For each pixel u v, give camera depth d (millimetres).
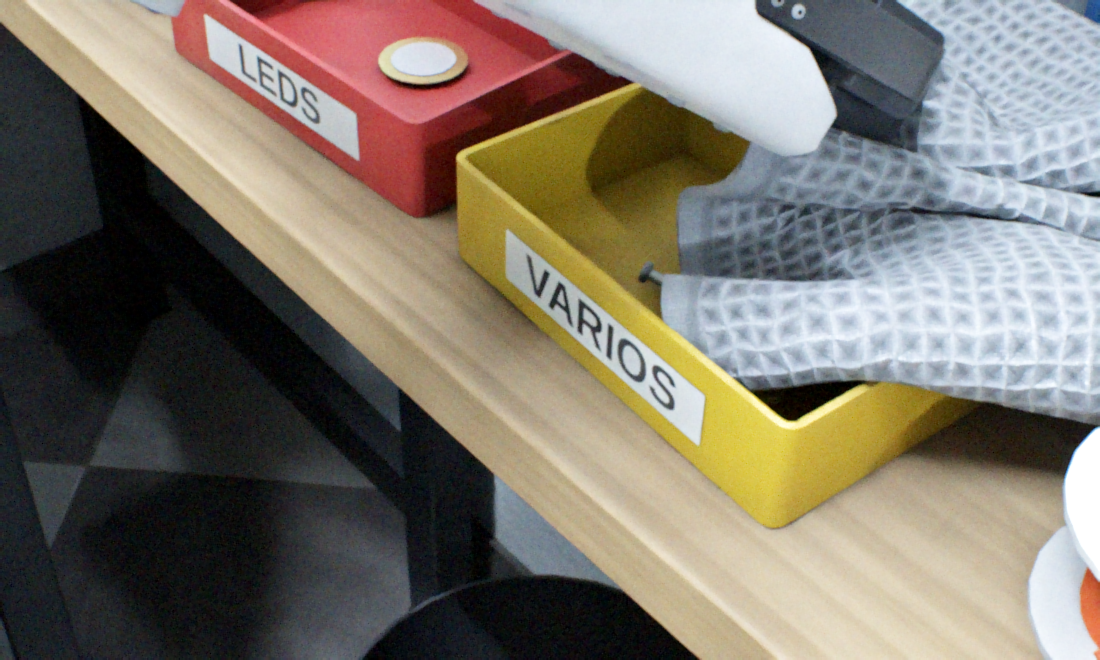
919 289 310
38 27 489
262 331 1339
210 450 1449
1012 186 353
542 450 340
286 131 433
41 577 935
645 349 334
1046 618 304
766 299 318
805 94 281
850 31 284
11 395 1498
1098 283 307
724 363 322
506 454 353
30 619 948
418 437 1142
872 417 322
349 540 1368
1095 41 422
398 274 385
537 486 348
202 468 1430
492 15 469
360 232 398
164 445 1452
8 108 1437
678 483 333
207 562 1343
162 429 1468
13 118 1446
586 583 979
